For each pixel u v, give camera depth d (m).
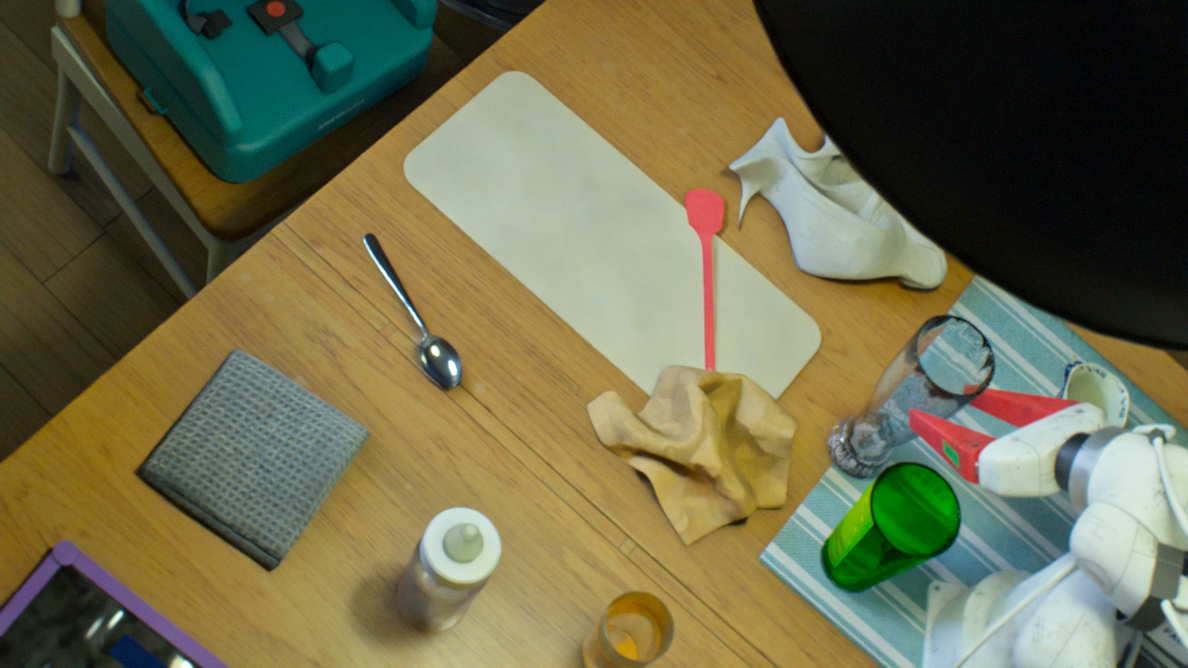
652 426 1.450
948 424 1.299
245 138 1.785
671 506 1.430
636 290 1.543
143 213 2.297
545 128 1.615
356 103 1.891
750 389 1.458
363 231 1.504
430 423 1.420
